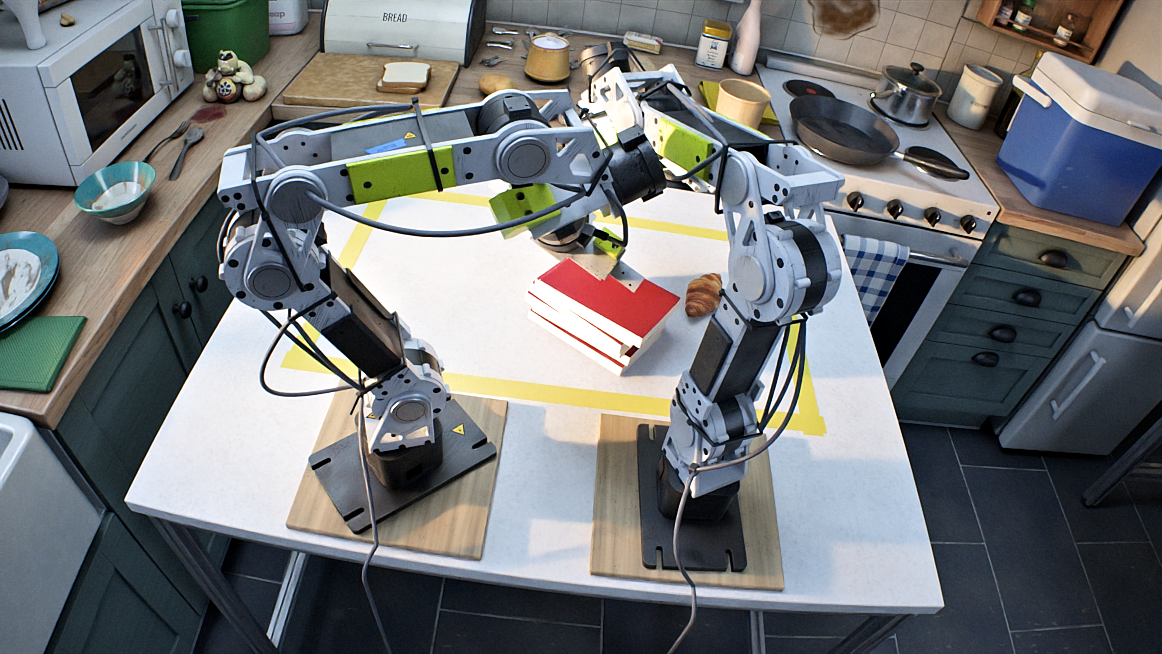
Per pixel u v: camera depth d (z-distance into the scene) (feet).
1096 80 4.308
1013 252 5.121
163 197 3.612
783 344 2.179
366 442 2.521
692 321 3.609
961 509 6.306
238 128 4.219
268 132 1.702
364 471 2.478
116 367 3.158
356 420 2.567
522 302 3.560
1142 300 5.109
